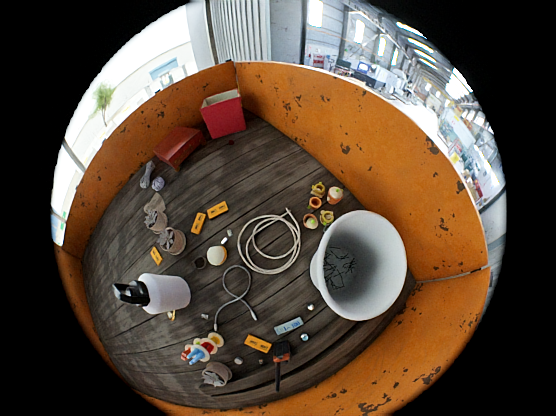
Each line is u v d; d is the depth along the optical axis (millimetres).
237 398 219
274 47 948
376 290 341
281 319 468
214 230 622
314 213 651
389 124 313
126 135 535
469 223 143
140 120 560
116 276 463
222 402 182
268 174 745
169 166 818
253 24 626
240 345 411
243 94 956
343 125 489
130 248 562
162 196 710
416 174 321
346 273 531
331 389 226
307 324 456
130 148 646
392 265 332
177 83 558
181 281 487
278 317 472
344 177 685
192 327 428
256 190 705
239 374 334
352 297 402
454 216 211
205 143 864
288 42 916
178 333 400
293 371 339
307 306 477
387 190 483
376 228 376
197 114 921
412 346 175
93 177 404
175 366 288
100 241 551
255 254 582
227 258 571
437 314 186
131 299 190
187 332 412
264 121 974
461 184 153
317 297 503
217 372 279
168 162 706
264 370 325
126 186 784
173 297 377
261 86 711
